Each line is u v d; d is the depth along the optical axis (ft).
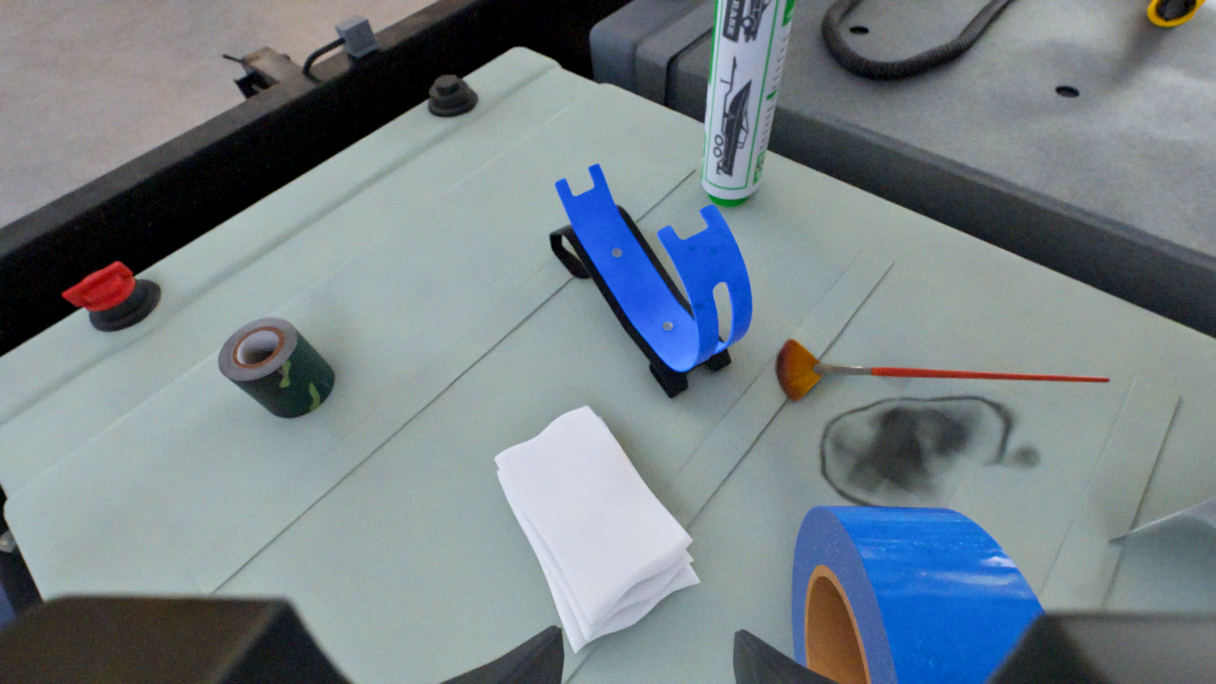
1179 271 1.315
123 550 1.081
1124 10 1.878
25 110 5.694
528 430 1.167
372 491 1.114
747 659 0.386
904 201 1.669
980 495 1.027
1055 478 1.035
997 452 1.071
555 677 0.415
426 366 1.278
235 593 1.020
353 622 0.978
